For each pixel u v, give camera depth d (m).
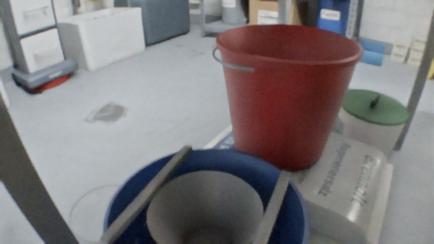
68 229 0.384
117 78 1.461
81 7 1.823
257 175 0.462
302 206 0.358
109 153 0.879
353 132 0.700
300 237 0.326
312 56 0.618
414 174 0.742
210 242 0.426
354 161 0.578
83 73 1.562
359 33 1.886
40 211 0.333
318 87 0.414
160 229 0.365
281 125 0.468
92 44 1.519
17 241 0.553
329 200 0.483
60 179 0.762
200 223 0.447
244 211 0.404
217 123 1.033
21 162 0.295
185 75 1.462
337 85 0.427
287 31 0.623
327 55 0.585
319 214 0.474
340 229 0.454
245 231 0.389
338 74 0.410
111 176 0.782
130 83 1.391
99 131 0.997
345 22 1.685
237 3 2.048
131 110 1.136
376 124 0.643
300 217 0.355
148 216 0.348
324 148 0.569
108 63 1.665
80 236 0.589
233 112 0.537
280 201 0.355
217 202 0.437
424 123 0.998
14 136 0.280
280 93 0.427
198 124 1.030
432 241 0.528
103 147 0.909
